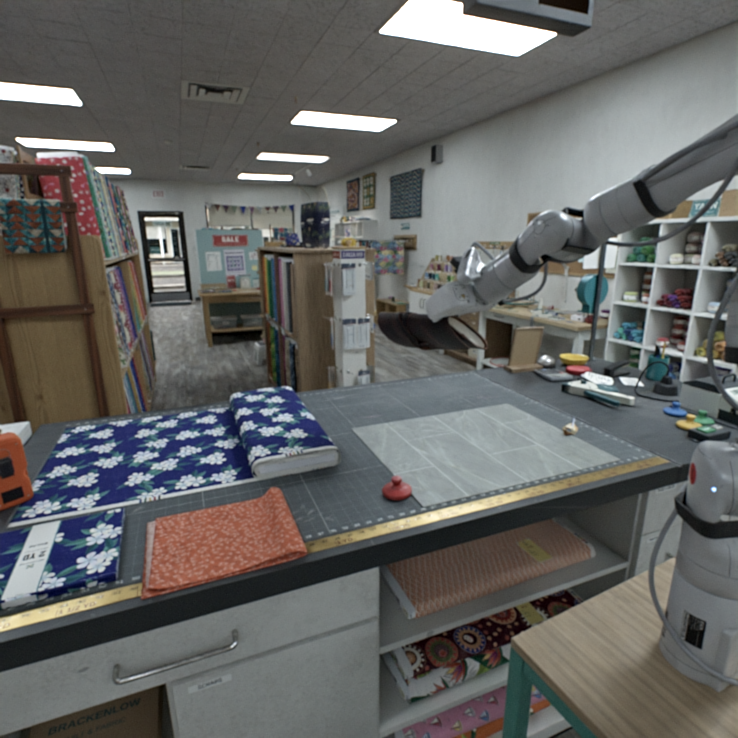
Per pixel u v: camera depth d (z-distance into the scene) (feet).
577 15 4.127
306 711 3.129
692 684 2.067
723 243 10.010
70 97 14.780
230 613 2.726
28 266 7.712
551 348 15.925
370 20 9.755
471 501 3.383
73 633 2.336
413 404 5.368
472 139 18.810
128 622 2.430
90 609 2.411
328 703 3.185
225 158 26.170
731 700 1.995
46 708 2.454
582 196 14.054
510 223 17.206
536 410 5.161
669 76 11.285
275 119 17.728
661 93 11.508
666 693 2.027
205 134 20.187
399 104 15.866
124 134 20.114
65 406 8.428
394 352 20.659
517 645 2.277
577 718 1.987
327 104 15.814
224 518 3.158
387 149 23.804
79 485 3.625
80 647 2.367
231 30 10.176
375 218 28.762
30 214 7.365
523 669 2.271
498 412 5.082
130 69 12.470
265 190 38.301
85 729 3.236
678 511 2.085
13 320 7.818
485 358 17.489
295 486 3.600
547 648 2.253
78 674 2.473
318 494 3.485
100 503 3.375
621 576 4.270
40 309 7.769
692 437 4.402
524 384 6.080
